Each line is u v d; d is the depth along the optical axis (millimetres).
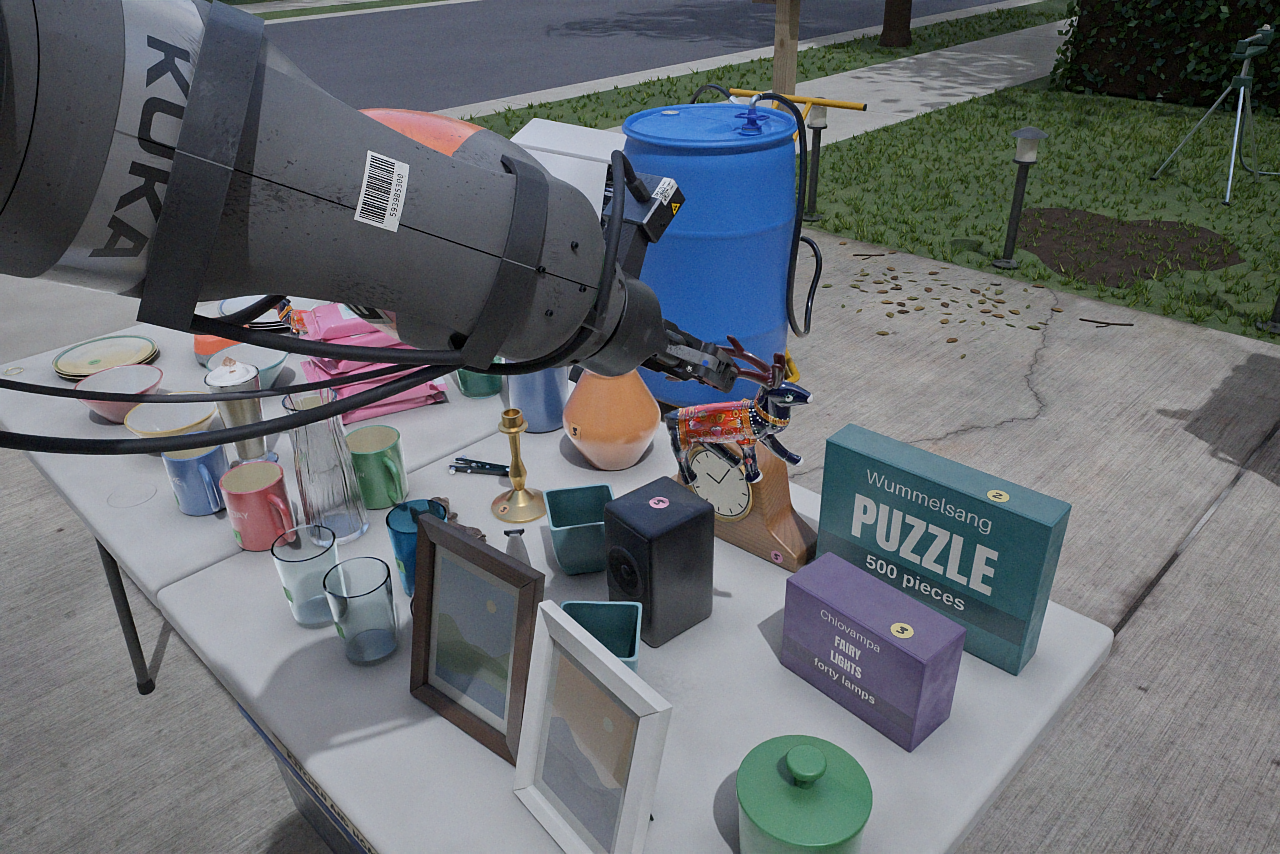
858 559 1109
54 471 1435
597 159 3639
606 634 1020
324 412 481
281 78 400
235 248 400
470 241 448
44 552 2494
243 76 376
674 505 1034
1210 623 2154
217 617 1132
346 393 1491
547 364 580
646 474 1387
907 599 949
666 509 1028
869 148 6041
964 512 981
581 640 782
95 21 341
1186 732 1882
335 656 1069
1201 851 1651
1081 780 1787
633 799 751
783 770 797
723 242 2629
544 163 3676
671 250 2668
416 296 449
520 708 901
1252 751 1837
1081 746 1857
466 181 447
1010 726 958
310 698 1014
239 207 391
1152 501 2580
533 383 1450
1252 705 1939
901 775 908
